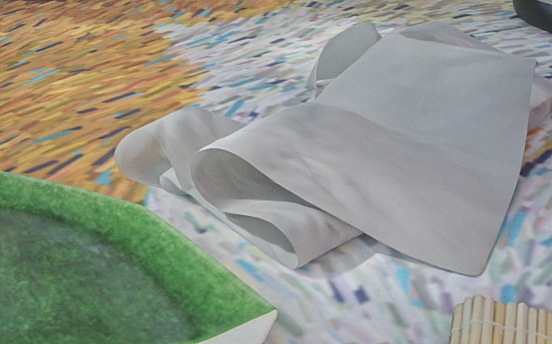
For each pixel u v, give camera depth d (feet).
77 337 1.024
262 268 1.233
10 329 1.038
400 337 1.076
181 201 1.426
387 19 2.408
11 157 1.603
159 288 1.123
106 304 1.090
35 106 1.847
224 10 2.528
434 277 1.200
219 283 1.100
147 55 2.150
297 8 2.530
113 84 1.960
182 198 1.436
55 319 1.059
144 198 1.438
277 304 1.150
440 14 2.456
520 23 2.374
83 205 1.310
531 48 2.159
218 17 2.458
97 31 2.369
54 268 1.171
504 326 1.031
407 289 1.175
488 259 1.239
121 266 1.175
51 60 2.144
